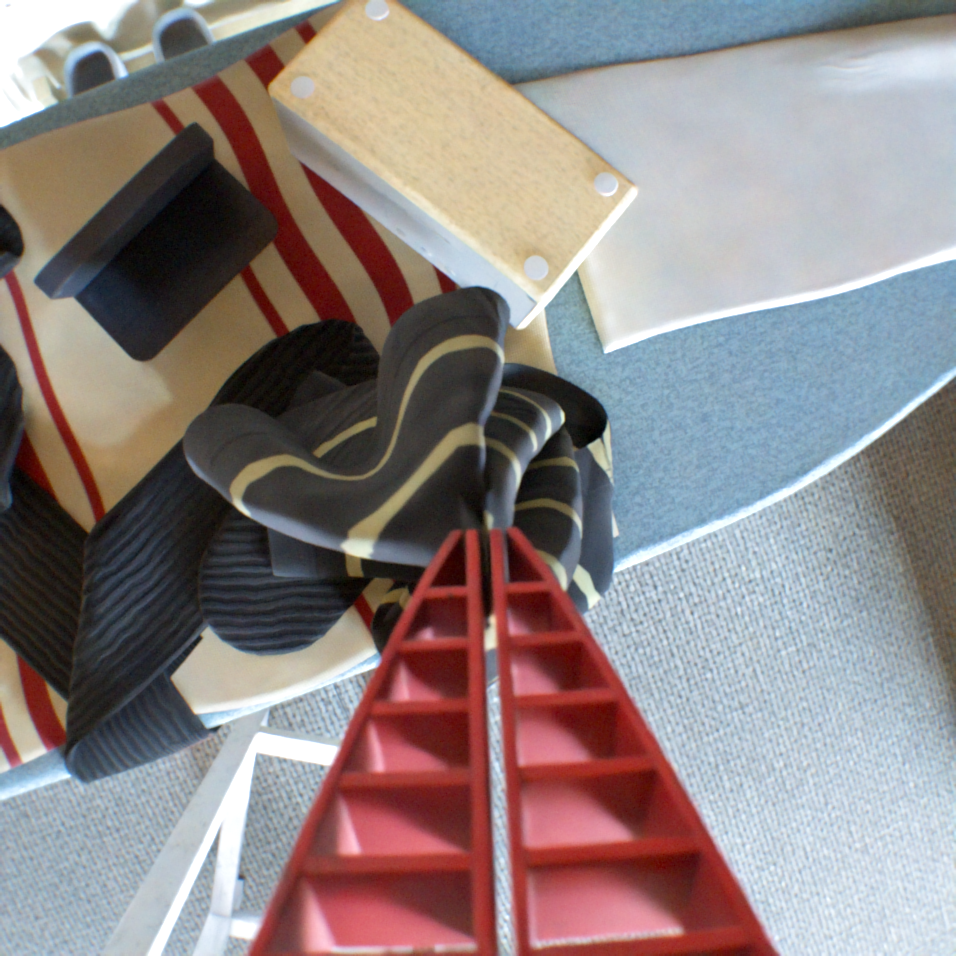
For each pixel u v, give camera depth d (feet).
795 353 1.389
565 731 0.373
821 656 4.376
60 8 2.832
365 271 1.308
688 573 4.286
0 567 1.227
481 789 0.322
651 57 1.357
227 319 1.285
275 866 4.071
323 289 1.302
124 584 1.224
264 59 1.284
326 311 1.303
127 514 1.239
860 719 4.410
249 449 0.741
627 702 0.359
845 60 1.385
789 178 1.380
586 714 0.367
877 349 1.407
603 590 1.357
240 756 3.272
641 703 4.267
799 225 1.382
